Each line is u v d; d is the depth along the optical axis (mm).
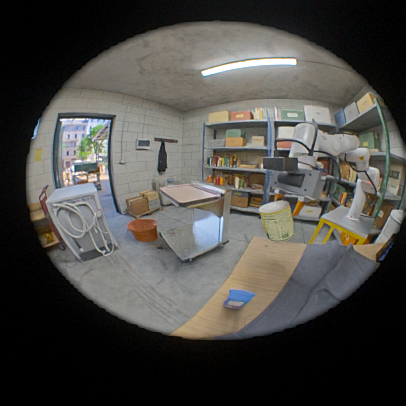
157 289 577
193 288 662
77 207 625
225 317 92
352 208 456
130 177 2005
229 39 417
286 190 291
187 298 535
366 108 399
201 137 2778
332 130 1447
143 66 752
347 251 187
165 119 2430
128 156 1896
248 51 611
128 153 1883
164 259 1007
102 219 853
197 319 83
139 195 2123
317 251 265
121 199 1864
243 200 2183
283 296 131
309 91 1203
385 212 359
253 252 323
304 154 239
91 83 605
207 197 949
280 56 582
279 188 315
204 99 2142
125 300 321
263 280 201
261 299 137
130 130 1792
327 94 1060
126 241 1170
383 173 539
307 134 234
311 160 234
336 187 1482
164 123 2439
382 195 368
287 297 124
